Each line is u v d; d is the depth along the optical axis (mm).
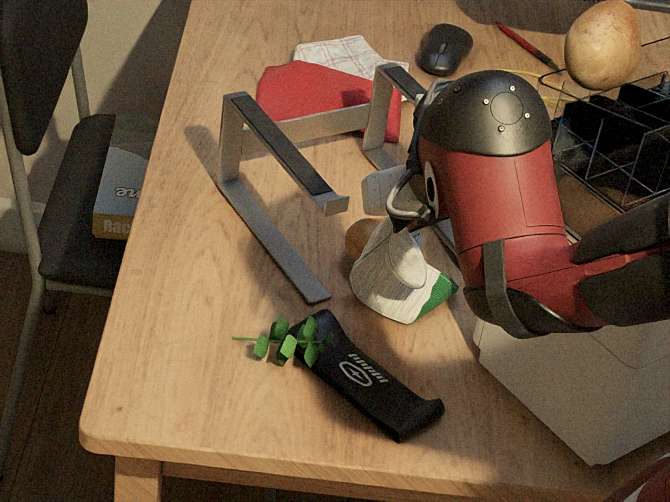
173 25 2313
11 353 2402
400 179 1126
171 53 2347
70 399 2333
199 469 1357
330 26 1928
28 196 1851
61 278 1918
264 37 1881
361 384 1354
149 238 1506
